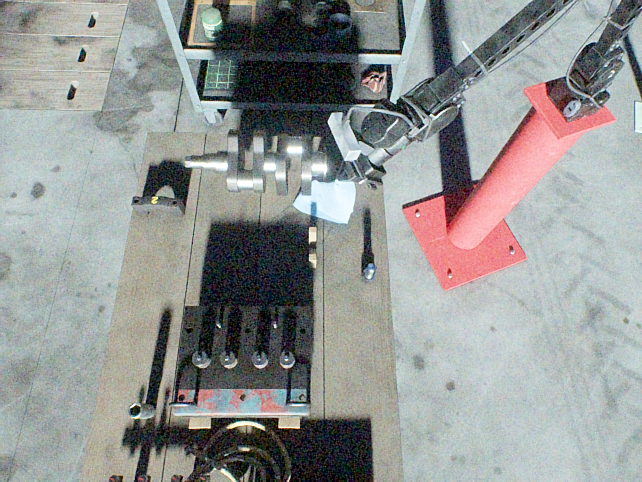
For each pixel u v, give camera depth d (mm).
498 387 1639
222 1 1752
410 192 1970
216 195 1019
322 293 932
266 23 1714
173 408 748
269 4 1757
